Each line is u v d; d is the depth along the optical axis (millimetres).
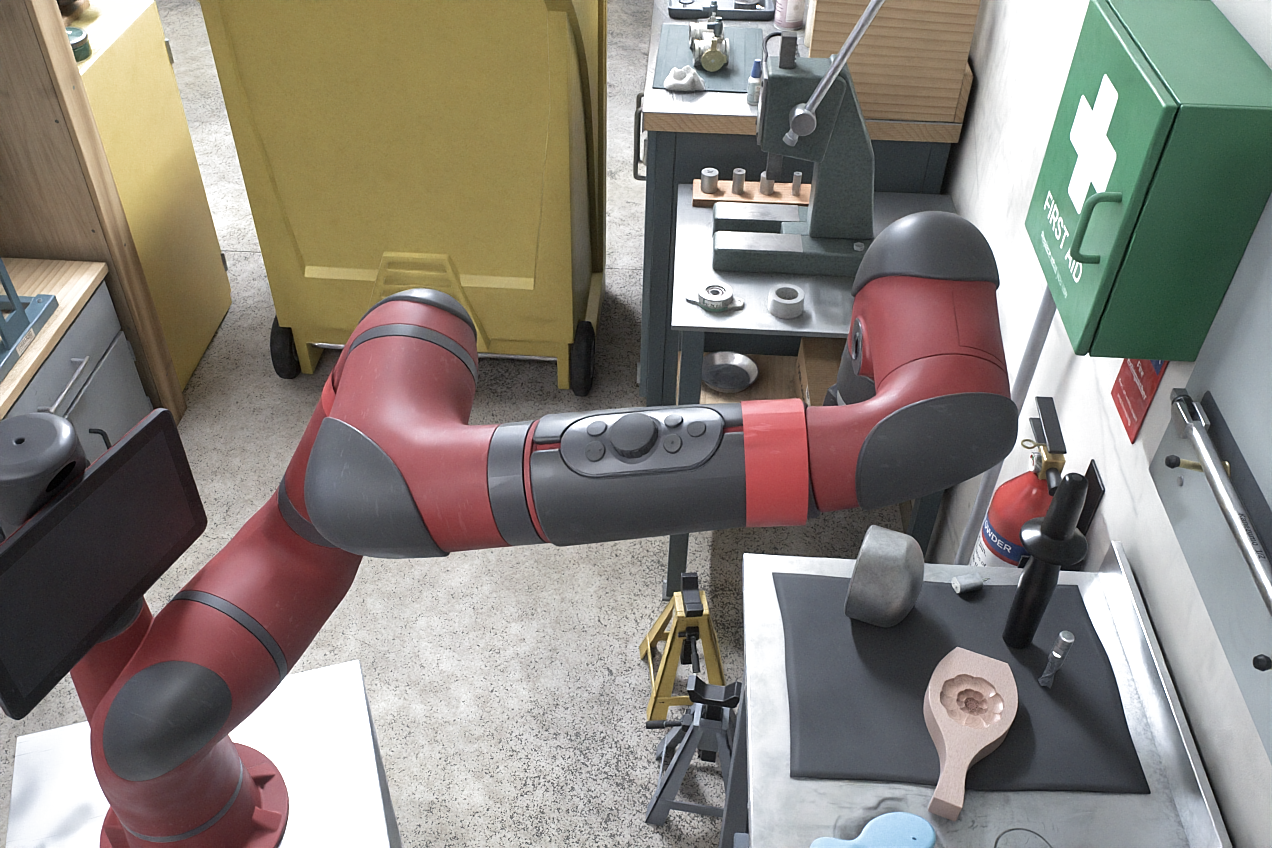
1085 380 1570
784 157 2351
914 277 751
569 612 2456
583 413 772
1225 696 1144
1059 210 1326
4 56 2233
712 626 2258
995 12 2121
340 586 1168
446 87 2413
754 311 2009
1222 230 1136
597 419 758
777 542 2617
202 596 1084
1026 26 1924
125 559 1032
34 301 2364
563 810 2103
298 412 2942
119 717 1047
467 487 761
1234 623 1068
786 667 1303
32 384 2269
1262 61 1130
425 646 2383
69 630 988
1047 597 1262
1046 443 1474
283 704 1443
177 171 2869
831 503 726
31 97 2289
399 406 814
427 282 2743
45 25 2201
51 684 986
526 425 778
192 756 1079
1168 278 1178
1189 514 1169
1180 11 1226
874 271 773
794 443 706
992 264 763
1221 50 1149
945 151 2317
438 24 2319
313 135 2517
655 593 2498
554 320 2792
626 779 2153
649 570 2549
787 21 2583
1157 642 1268
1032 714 1262
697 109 2295
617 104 4307
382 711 2261
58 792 1347
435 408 826
